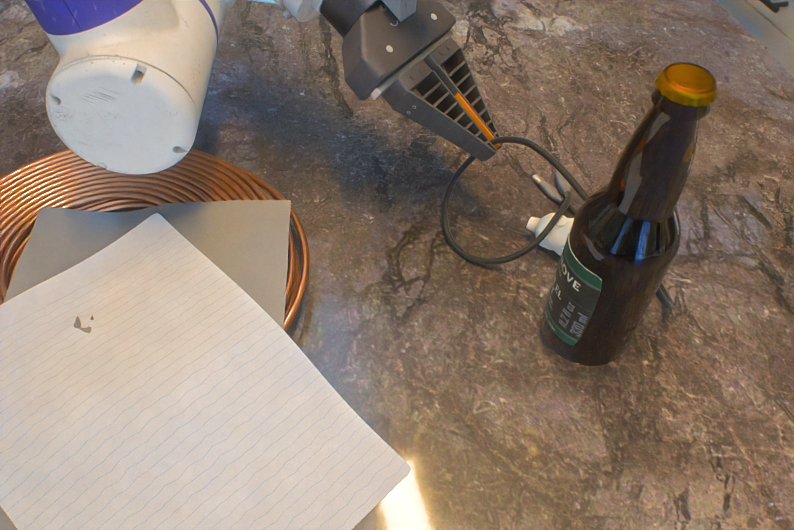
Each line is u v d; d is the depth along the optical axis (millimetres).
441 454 429
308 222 564
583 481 418
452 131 501
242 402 428
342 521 399
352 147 630
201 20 471
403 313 502
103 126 422
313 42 750
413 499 409
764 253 547
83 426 403
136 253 499
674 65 320
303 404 439
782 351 483
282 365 445
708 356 480
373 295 513
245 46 744
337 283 521
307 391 443
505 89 695
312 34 762
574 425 443
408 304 508
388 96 487
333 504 406
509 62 728
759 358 479
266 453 420
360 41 462
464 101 507
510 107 674
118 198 539
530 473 421
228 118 657
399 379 464
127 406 411
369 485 414
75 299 468
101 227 523
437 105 513
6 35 766
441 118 491
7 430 399
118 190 541
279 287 476
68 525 385
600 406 453
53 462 395
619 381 466
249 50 738
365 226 562
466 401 454
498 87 697
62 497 390
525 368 472
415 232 558
